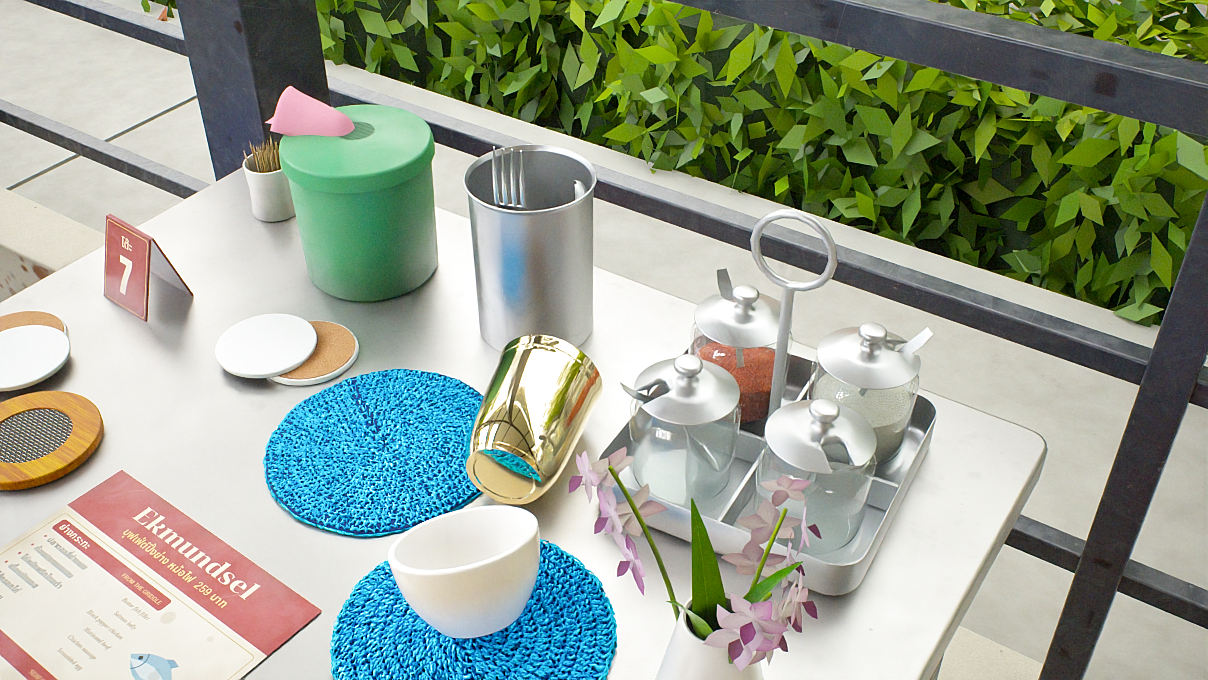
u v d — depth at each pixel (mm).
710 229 1236
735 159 2727
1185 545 1828
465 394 936
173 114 2928
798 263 1195
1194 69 911
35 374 945
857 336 843
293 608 775
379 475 866
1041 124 2205
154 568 803
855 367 819
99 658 746
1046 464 1966
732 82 2486
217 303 1037
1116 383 2126
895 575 797
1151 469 1083
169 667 740
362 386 945
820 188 2506
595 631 758
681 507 797
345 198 970
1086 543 1166
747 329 852
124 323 1015
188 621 768
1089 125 2161
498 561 700
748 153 2487
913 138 2298
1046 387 2118
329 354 973
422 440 896
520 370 847
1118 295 2378
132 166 1797
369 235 994
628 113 2609
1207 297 972
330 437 899
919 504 848
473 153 1373
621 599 782
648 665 742
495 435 811
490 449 808
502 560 701
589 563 806
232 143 1316
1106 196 2165
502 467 819
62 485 865
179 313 1026
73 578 796
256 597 783
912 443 895
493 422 817
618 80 2607
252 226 1133
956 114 2254
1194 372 1012
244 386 951
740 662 557
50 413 914
